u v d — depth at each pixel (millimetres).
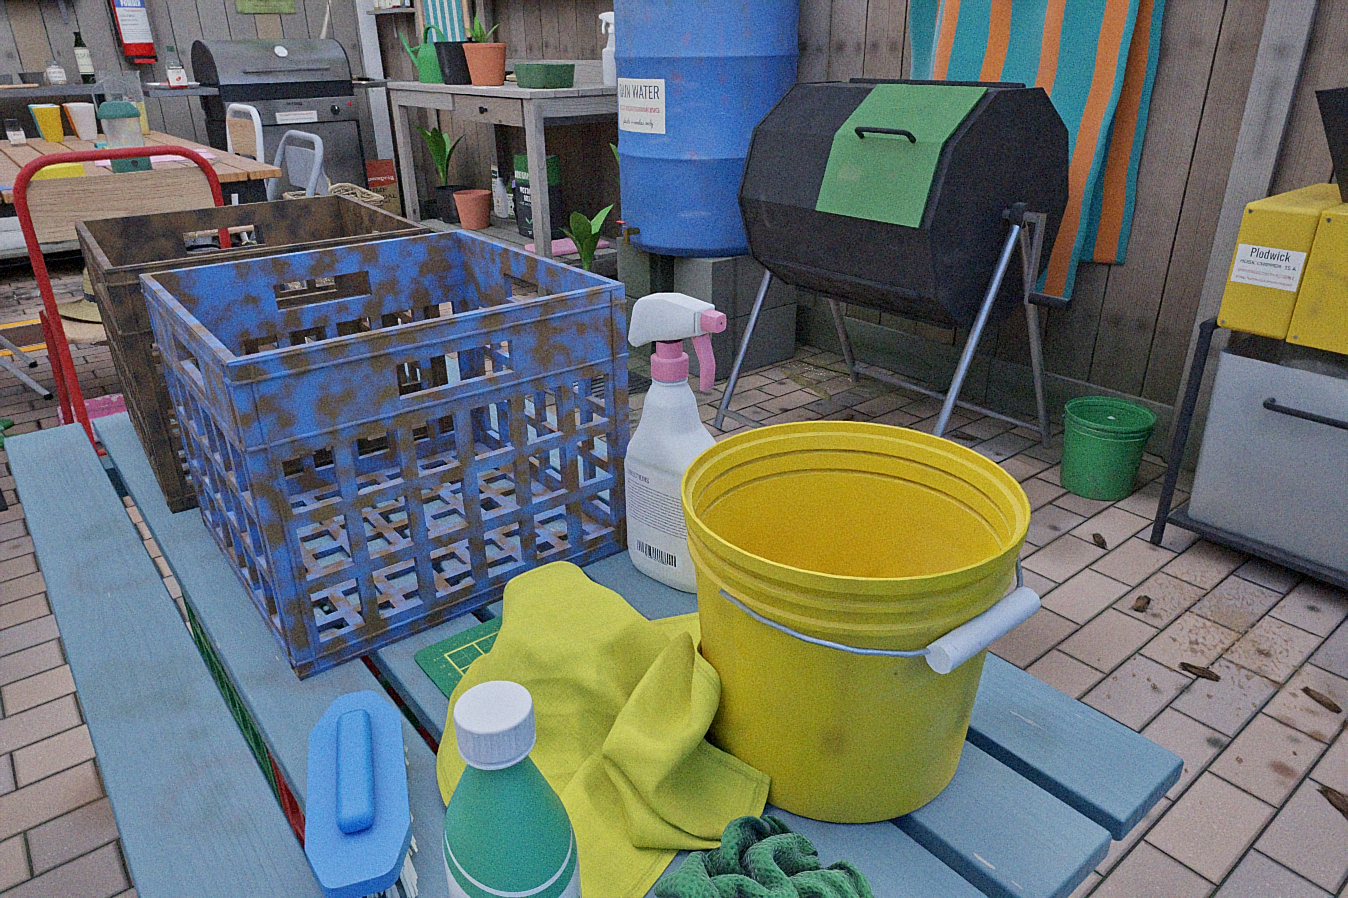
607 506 922
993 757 652
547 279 881
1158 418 2336
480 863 365
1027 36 2244
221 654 755
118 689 712
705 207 2728
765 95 2648
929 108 1922
